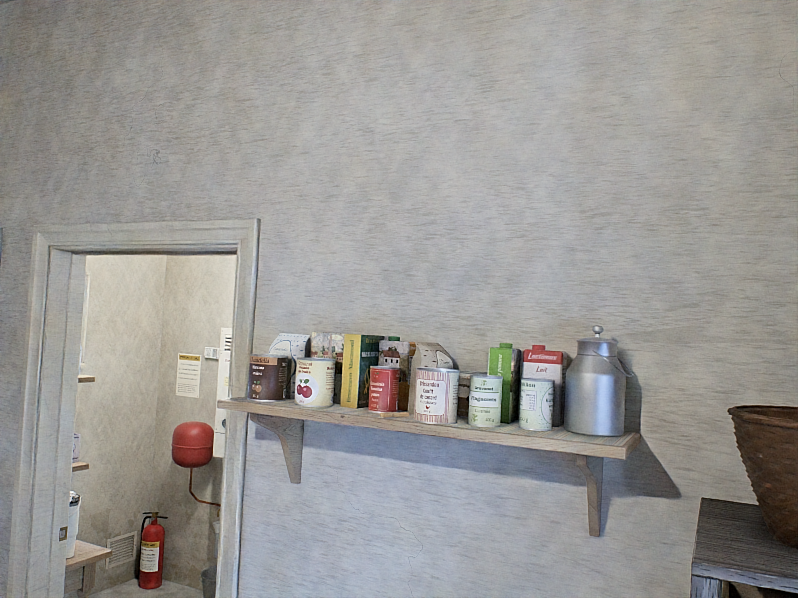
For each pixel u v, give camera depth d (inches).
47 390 95.78
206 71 85.32
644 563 59.41
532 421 58.11
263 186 80.22
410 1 73.22
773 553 42.46
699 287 58.93
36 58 100.23
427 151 71.19
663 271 60.31
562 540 62.62
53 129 97.44
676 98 60.74
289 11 80.25
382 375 64.35
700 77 59.96
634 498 60.13
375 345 69.67
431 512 68.41
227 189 82.58
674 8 61.28
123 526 182.69
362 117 74.91
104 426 176.19
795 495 42.41
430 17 72.04
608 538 60.87
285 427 72.35
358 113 75.16
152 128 88.77
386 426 59.90
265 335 78.71
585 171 63.88
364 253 73.69
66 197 95.24
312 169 77.35
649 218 61.11
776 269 56.42
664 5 61.68
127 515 183.85
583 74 64.54
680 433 58.84
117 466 180.36
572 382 58.02
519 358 64.31
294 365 72.40
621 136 62.64
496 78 68.36
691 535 57.92
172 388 190.10
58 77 97.73
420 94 71.97
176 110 87.12
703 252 58.97
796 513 42.78
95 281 172.38
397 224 72.17
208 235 82.89
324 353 71.75
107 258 175.54
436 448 68.62
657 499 59.30
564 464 63.00
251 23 82.65
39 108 99.14
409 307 70.94
